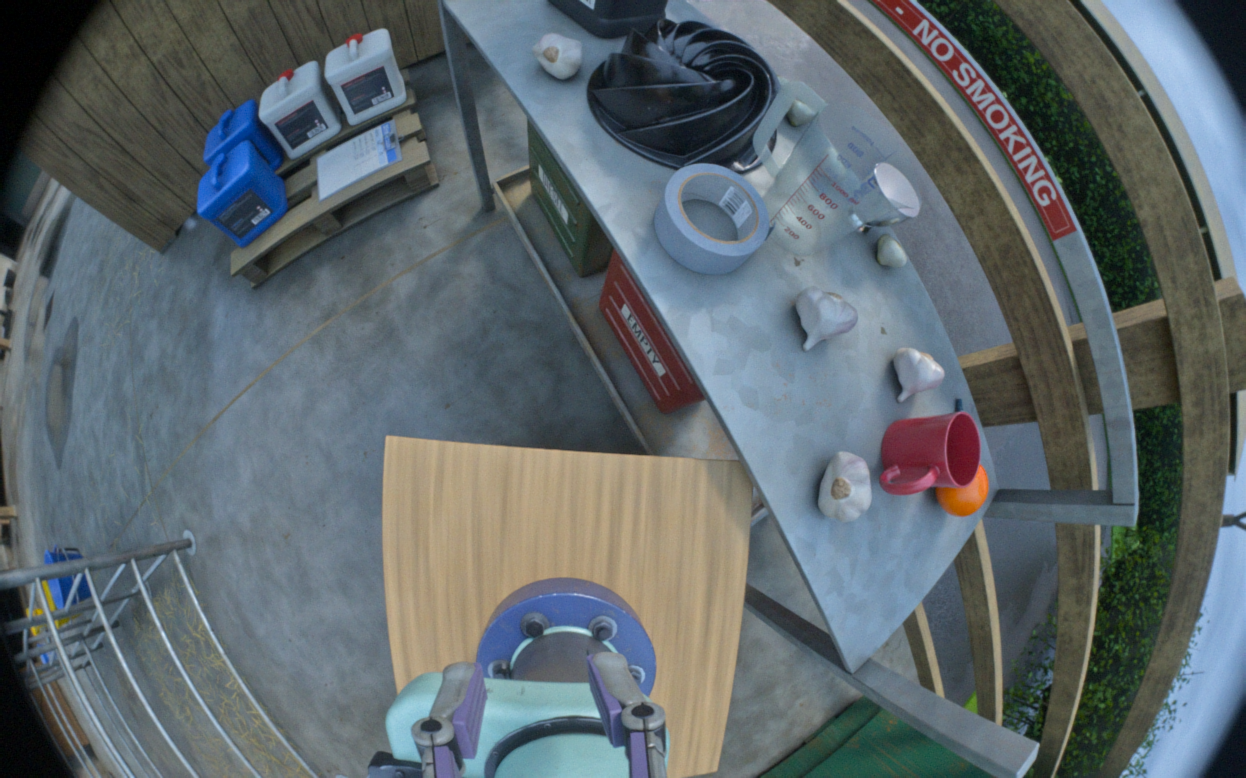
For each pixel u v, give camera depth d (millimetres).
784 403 383
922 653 913
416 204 1055
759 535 1159
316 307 956
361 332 985
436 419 1011
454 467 347
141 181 423
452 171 1089
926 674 922
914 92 325
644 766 63
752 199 353
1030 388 390
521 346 1080
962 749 184
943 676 1290
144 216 540
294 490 887
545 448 1064
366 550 922
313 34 612
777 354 387
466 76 575
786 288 399
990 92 197
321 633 844
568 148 369
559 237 977
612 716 85
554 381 1088
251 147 586
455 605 330
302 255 947
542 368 1085
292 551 860
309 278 956
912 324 439
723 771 1040
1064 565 379
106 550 513
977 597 628
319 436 926
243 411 862
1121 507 216
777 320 392
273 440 884
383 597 915
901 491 336
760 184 412
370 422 968
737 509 397
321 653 832
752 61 331
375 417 972
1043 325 333
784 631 539
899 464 374
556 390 1087
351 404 959
